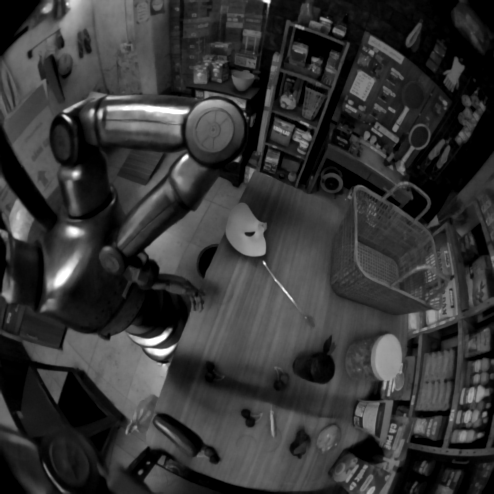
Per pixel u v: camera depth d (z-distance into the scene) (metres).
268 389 0.480
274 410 0.457
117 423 0.918
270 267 0.625
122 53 1.209
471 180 0.993
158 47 1.657
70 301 0.279
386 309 0.581
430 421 0.680
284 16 0.847
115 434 0.931
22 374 0.657
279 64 0.986
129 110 0.215
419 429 0.727
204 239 1.732
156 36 1.485
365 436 0.430
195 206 0.302
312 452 0.408
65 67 0.764
